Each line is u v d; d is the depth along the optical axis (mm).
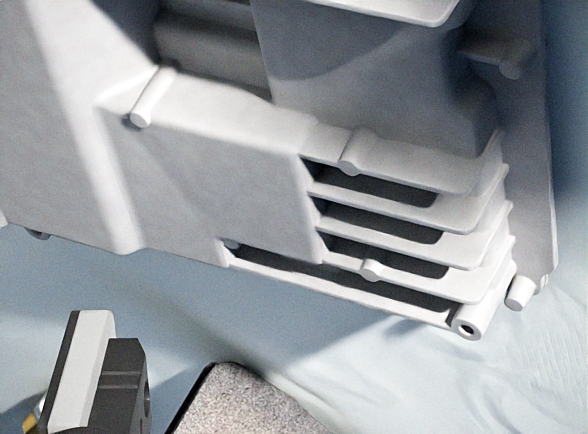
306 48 437
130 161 491
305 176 460
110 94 477
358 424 623
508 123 445
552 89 441
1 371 733
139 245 523
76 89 471
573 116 445
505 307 524
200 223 499
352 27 423
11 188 523
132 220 514
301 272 504
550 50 430
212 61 473
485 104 435
